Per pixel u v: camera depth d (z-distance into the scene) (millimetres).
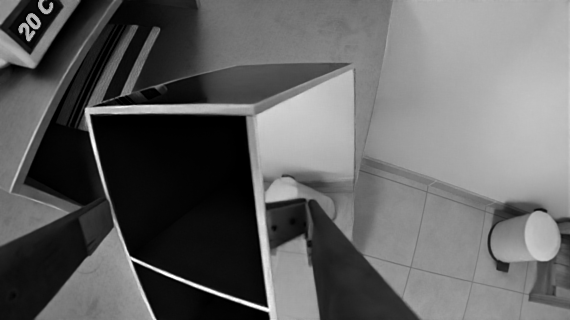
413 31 597
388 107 903
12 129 223
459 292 1187
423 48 632
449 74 673
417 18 559
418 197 1308
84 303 338
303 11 469
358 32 460
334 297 64
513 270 1209
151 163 151
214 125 195
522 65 538
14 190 211
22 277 71
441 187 1289
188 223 169
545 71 522
